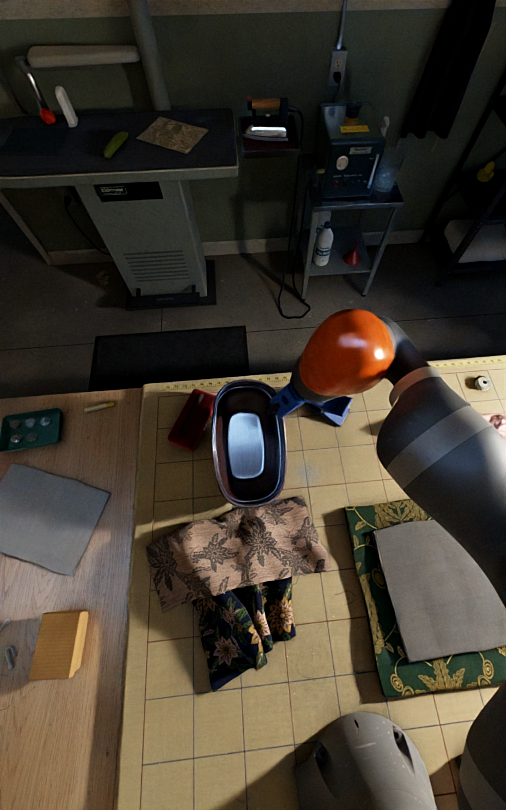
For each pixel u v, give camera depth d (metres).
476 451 0.342
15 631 0.713
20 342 2.041
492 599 0.703
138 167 1.333
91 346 2.035
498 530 0.365
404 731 0.637
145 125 1.431
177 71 1.457
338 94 1.588
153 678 0.666
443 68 1.491
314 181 1.657
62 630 0.674
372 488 0.825
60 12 1.270
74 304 2.167
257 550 0.742
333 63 1.447
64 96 1.346
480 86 1.613
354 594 0.730
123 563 0.769
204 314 2.144
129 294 2.162
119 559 0.772
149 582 0.736
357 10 1.341
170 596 0.722
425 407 0.376
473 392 0.939
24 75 1.421
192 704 0.650
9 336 2.059
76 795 0.611
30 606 0.732
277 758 0.619
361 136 1.405
